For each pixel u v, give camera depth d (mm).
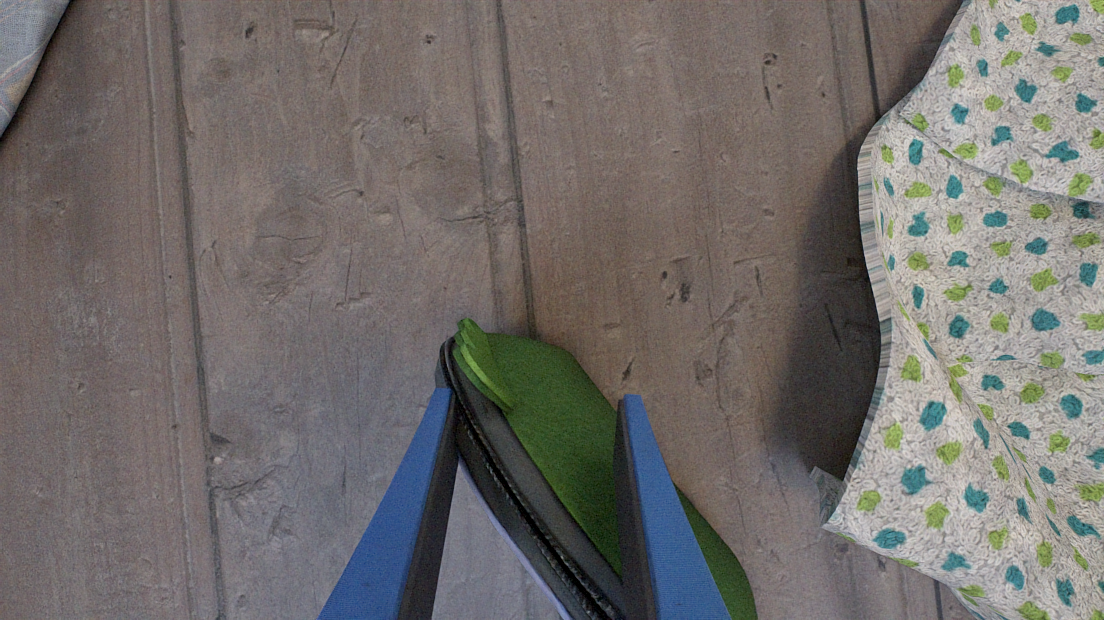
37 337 268
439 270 254
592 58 252
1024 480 200
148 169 266
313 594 254
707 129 247
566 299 250
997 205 231
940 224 234
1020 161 221
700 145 247
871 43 243
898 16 242
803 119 244
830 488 211
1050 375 226
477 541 249
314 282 258
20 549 266
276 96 262
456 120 256
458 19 257
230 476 259
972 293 226
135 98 268
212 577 258
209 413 260
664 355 246
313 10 262
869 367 239
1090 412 217
